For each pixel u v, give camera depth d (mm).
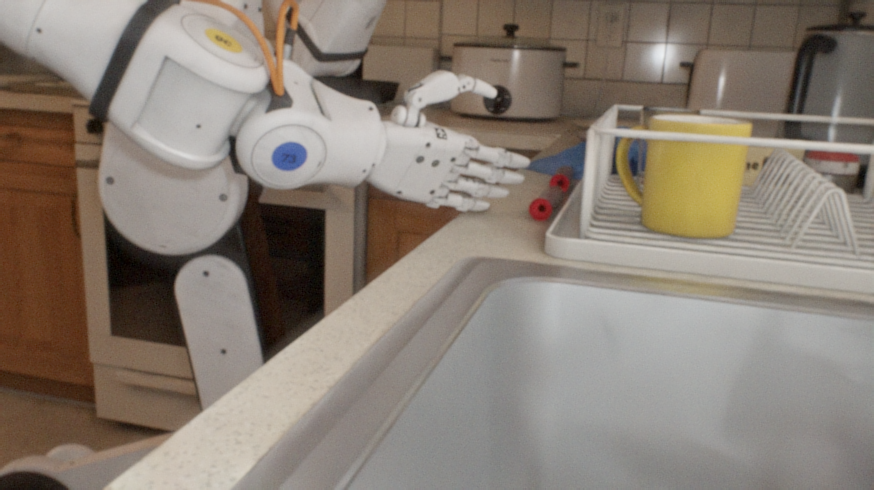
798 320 523
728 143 588
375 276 1849
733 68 1523
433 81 678
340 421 333
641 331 553
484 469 541
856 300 539
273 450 304
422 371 389
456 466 458
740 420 544
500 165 749
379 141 660
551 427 582
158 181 839
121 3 542
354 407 347
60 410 2238
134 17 530
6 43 544
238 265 910
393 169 690
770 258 599
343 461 301
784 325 526
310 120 588
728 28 2059
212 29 574
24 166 2056
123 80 547
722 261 591
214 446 313
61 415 2209
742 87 1526
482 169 745
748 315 531
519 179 780
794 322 524
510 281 555
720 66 1529
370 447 316
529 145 1641
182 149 579
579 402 574
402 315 476
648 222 653
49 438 2082
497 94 1844
